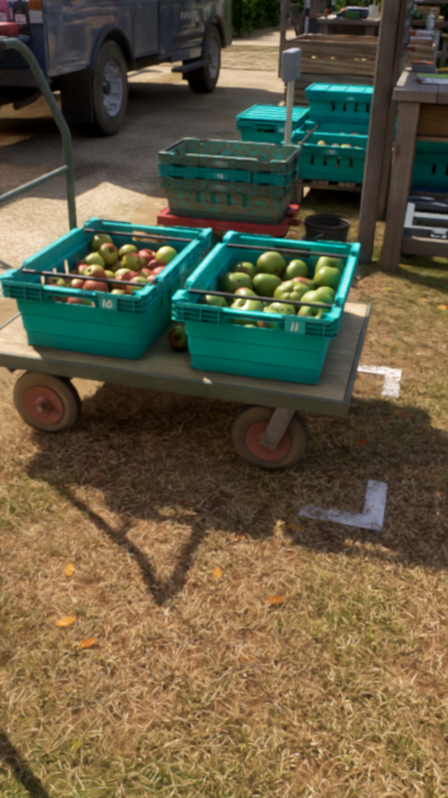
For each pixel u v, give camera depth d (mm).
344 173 4249
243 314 1768
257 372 1865
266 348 1820
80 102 5713
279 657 1439
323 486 1931
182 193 3476
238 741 1284
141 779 1218
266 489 1931
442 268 3474
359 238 3421
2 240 3697
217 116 7266
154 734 1283
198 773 1229
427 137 3154
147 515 1827
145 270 2149
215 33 8646
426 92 2986
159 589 1605
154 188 4676
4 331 2091
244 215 3460
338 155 4183
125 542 1737
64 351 1986
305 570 1653
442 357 2621
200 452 2076
